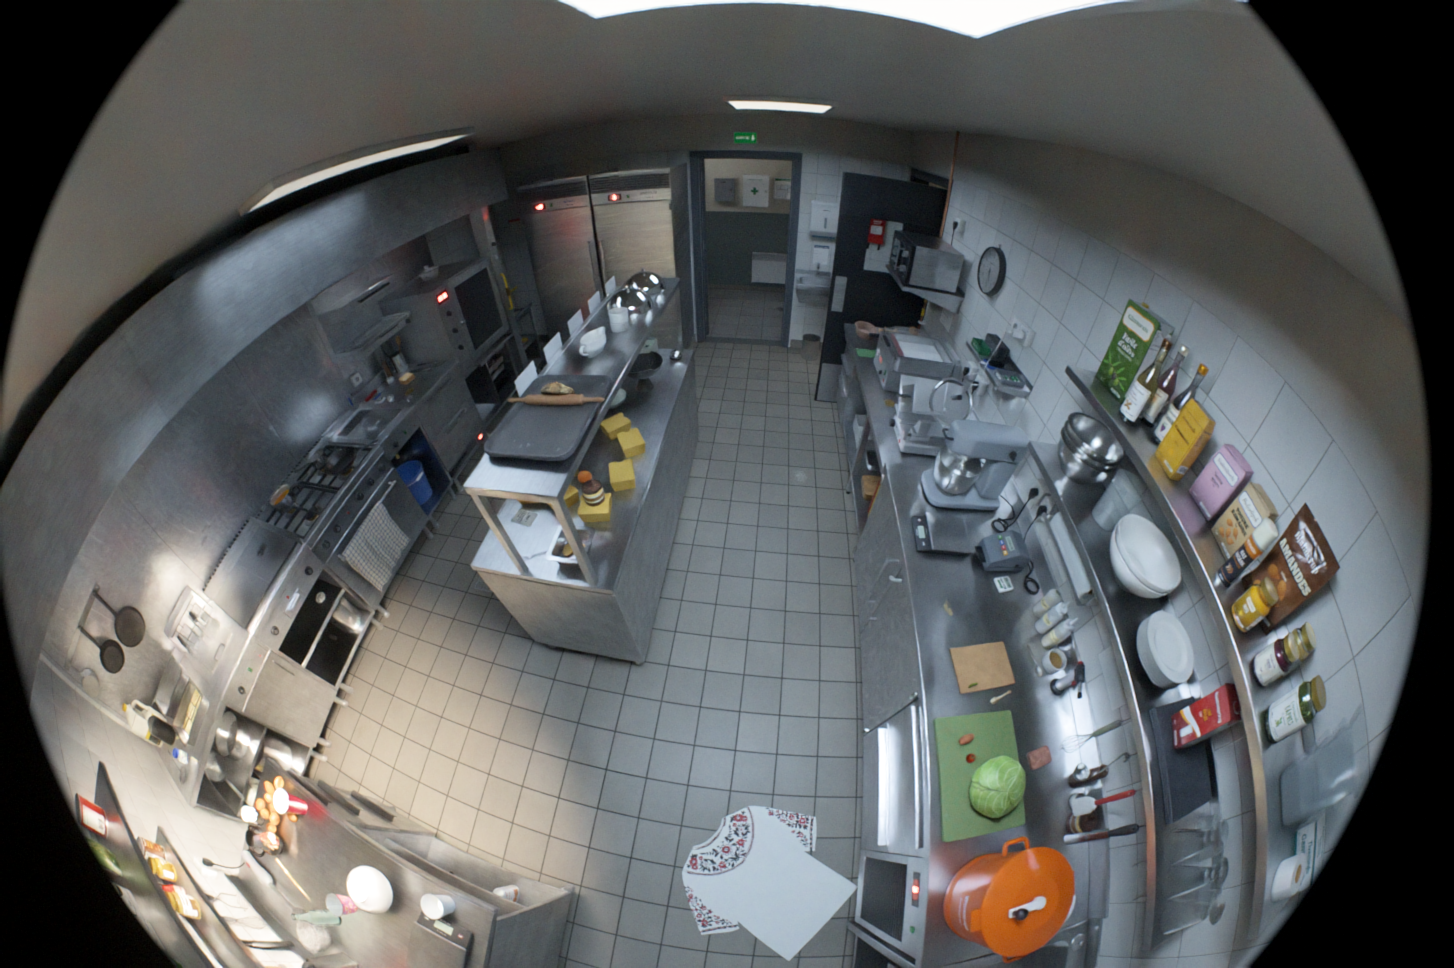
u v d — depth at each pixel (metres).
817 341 4.177
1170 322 0.711
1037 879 0.515
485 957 0.567
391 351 2.781
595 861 1.409
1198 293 0.570
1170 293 0.686
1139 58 0.143
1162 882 0.251
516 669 2.094
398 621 2.245
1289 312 0.258
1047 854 0.562
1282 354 0.312
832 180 3.193
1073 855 0.661
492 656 2.138
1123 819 0.592
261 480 1.697
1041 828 0.765
